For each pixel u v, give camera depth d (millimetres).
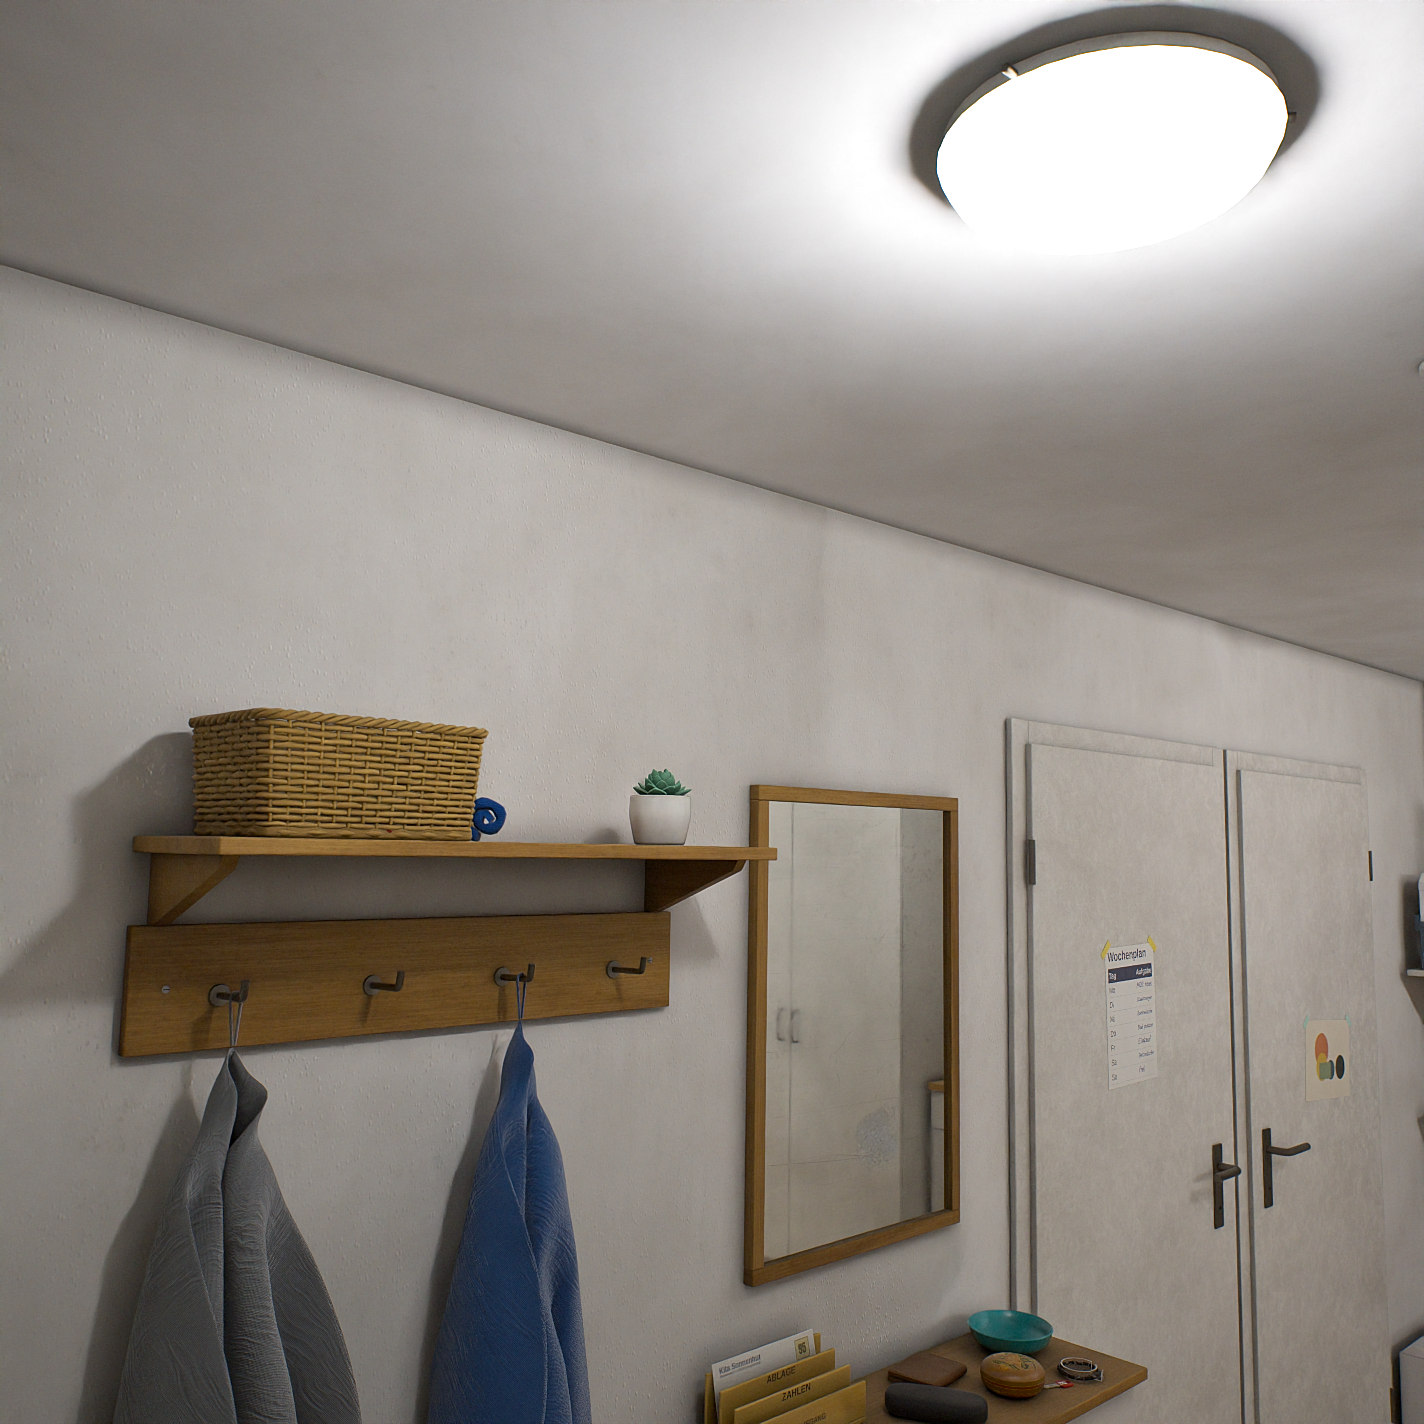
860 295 1390
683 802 1692
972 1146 2407
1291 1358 3203
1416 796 4184
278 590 1537
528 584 1791
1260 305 1398
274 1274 1420
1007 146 1002
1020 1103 2496
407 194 1190
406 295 1409
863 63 981
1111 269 1318
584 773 1836
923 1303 2276
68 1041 1343
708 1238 1937
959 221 1224
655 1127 1881
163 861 1384
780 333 1495
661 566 1966
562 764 1810
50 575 1362
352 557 1607
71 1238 1332
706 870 1802
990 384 1646
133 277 1375
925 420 1786
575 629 1843
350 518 1609
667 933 1899
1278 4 906
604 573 1887
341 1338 1430
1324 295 1371
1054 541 2460
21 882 1322
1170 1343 2800
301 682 1549
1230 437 1837
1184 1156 2900
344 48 973
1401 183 1142
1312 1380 3277
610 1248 1809
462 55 980
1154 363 1567
